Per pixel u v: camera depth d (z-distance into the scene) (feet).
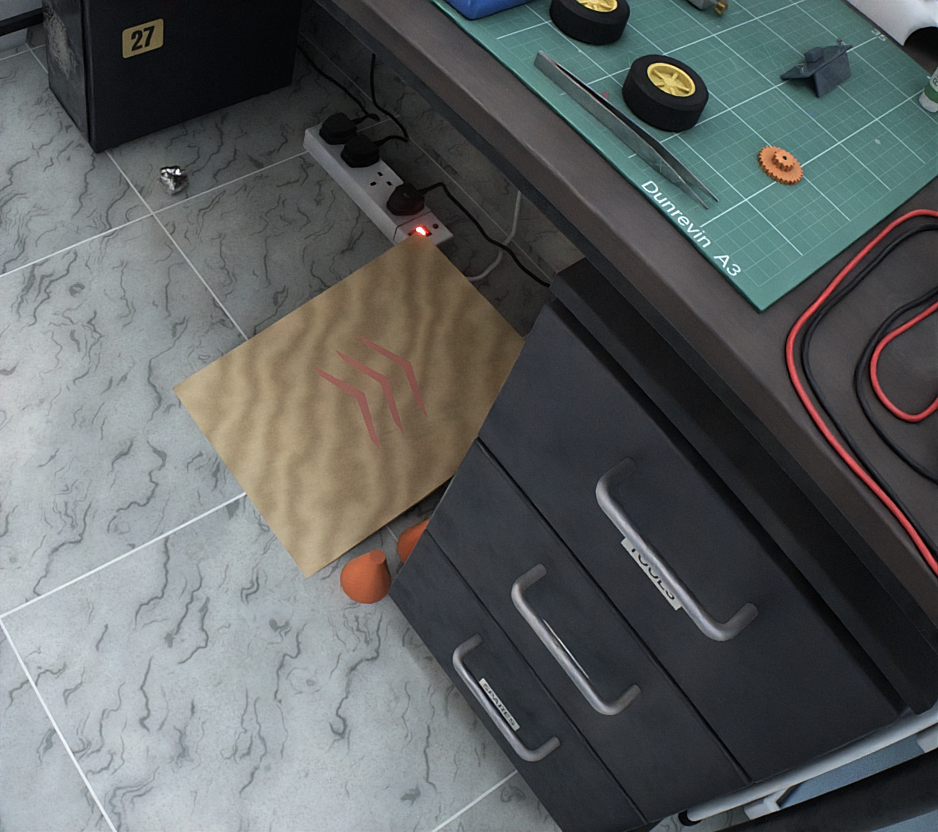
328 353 3.980
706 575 1.718
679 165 1.397
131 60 4.463
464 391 3.793
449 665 2.954
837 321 1.248
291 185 4.767
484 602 2.593
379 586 3.376
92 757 3.037
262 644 3.321
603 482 1.791
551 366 1.958
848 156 1.472
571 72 1.559
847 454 1.092
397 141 5.004
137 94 4.645
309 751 3.073
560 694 2.386
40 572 3.466
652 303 1.325
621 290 1.428
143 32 4.372
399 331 3.983
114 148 4.890
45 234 4.510
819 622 1.466
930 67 1.702
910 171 1.461
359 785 2.996
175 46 4.542
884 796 1.150
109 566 3.495
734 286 1.278
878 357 1.207
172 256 4.452
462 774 3.015
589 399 1.881
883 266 1.322
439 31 1.625
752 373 1.191
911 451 1.105
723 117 1.511
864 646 1.374
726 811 2.870
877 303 1.273
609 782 2.299
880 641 1.341
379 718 3.150
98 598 3.412
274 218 4.623
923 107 1.590
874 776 1.212
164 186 4.652
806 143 1.485
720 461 1.592
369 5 1.668
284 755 3.063
